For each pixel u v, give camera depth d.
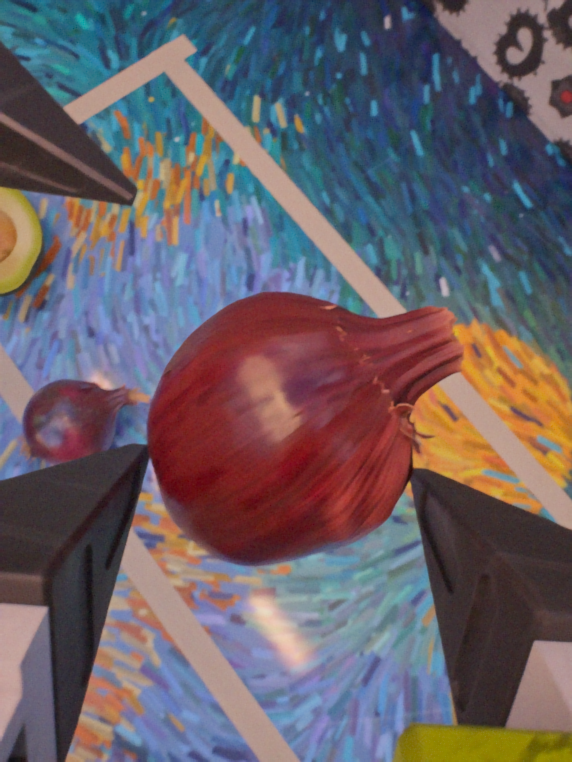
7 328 0.401
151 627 0.367
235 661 0.367
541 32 0.418
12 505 0.083
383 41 0.480
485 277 0.440
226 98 0.455
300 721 0.362
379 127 0.461
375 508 0.098
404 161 0.456
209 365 0.098
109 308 0.410
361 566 0.386
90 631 0.089
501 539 0.089
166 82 0.454
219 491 0.097
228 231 0.431
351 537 0.101
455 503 0.105
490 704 0.079
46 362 0.398
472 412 0.415
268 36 0.471
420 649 0.377
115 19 0.463
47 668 0.068
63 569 0.070
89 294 0.411
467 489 0.115
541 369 0.427
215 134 0.448
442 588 0.102
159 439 0.105
